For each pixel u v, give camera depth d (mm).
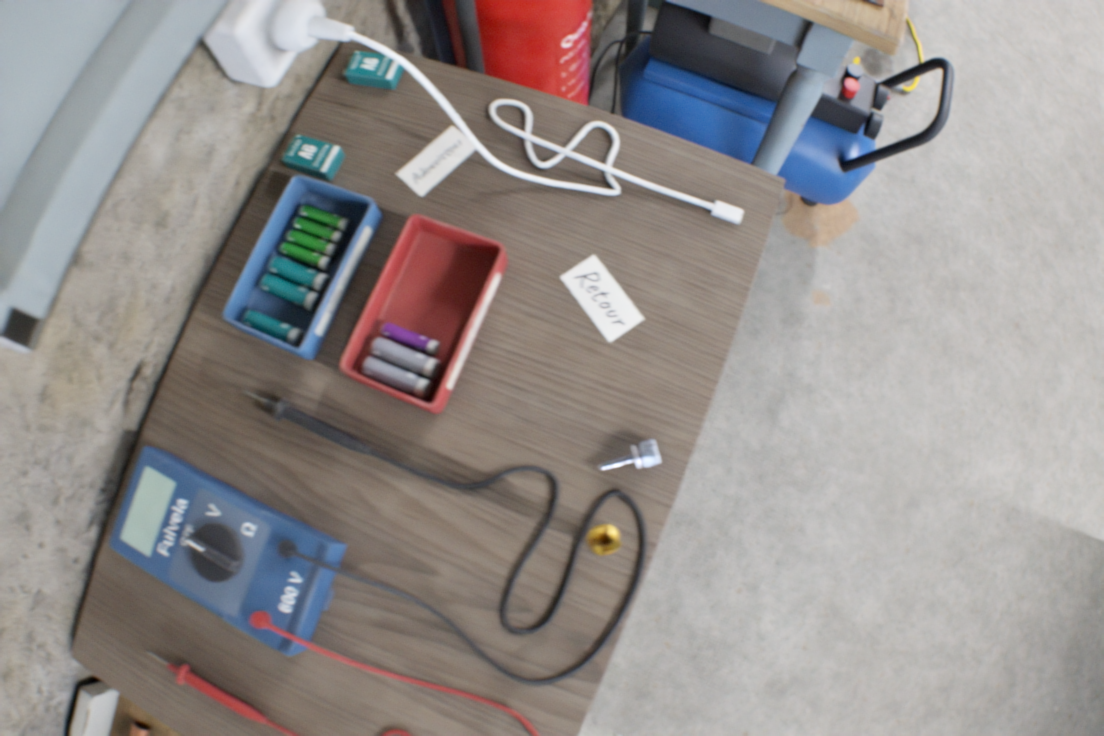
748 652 1355
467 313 532
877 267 1525
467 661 482
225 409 520
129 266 447
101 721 516
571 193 555
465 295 535
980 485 1419
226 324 535
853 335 1492
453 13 663
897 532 1402
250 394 511
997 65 1660
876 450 1439
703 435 1449
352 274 536
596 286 538
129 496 470
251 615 453
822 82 890
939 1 1706
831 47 797
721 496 1423
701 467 1436
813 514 1413
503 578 494
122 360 475
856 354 1483
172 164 453
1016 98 1637
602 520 503
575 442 514
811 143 1256
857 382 1470
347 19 596
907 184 1571
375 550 498
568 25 680
